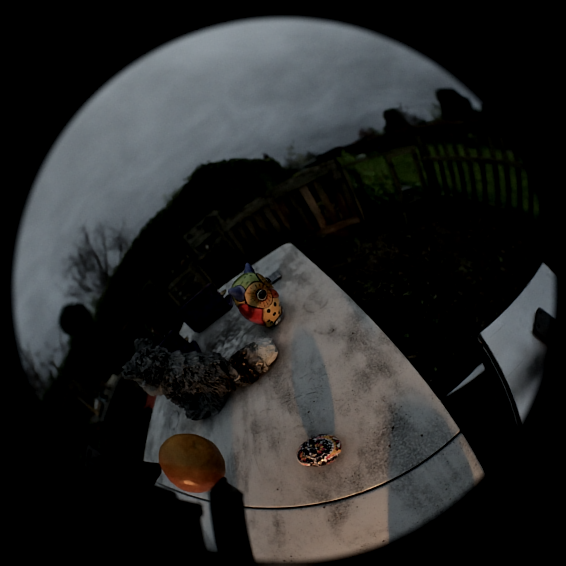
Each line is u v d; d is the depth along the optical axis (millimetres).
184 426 258
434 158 909
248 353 290
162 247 3984
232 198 4167
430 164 1041
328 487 91
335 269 1656
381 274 1302
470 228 875
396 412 130
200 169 3313
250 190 5102
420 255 1147
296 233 2237
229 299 639
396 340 824
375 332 236
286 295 465
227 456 173
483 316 472
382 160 6345
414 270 1090
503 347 86
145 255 3841
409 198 1653
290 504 81
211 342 491
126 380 3083
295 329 346
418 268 1080
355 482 84
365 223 1920
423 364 614
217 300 564
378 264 1414
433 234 1200
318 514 59
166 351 270
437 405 101
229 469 150
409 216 1681
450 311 680
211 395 250
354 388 189
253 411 236
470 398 297
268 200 1944
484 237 694
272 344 304
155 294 3101
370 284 1287
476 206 753
